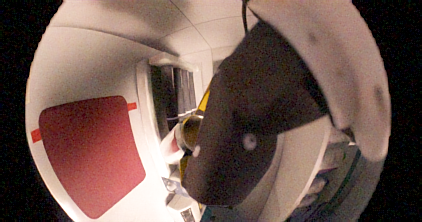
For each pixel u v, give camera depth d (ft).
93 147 0.380
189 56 1.677
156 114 0.773
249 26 0.882
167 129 0.899
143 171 0.746
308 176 0.655
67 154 0.197
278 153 1.548
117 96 0.572
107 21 0.394
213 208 2.273
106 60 0.448
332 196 1.079
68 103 0.232
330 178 1.151
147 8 0.475
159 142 0.792
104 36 0.370
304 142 0.865
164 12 0.587
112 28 0.514
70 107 0.247
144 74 0.659
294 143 1.112
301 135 0.947
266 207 1.665
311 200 0.672
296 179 0.877
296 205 0.711
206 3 0.553
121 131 0.602
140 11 0.479
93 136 0.391
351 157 0.838
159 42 1.104
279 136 1.496
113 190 0.433
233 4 0.558
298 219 1.585
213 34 1.095
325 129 0.530
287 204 0.873
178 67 0.837
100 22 0.351
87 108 0.360
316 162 0.590
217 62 1.566
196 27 0.914
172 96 0.768
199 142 0.184
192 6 0.576
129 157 0.640
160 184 0.923
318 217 1.266
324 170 0.588
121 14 0.412
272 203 1.411
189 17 0.725
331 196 1.098
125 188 0.534
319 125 0.618
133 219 0.478
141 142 0.782
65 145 0.196
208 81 1.677
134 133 0.721
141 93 0.703
